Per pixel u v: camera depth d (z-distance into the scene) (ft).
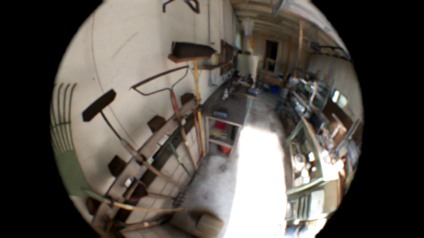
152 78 0.998
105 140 0.735
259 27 7.144
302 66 8.510
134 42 0.717
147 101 1.418
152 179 1.484
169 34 1.201
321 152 1.428
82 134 0.346
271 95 12.149
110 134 0.822
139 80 1.126
